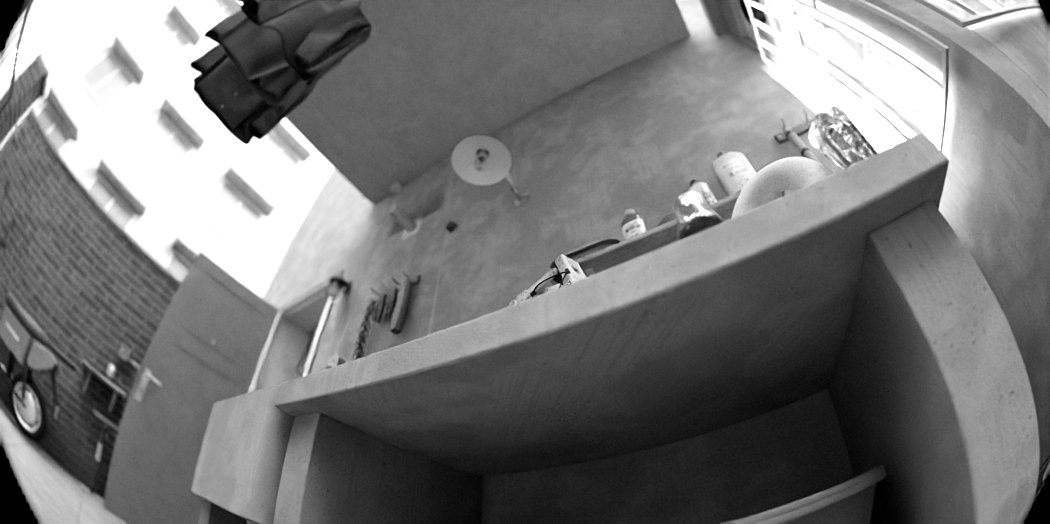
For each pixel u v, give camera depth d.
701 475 0.717
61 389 0.969
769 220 0.363
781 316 0.433
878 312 0.340
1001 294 0.383
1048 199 0.176
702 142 1.371
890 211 0.304
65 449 0.792
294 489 0.556
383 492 0.697
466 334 0.505
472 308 1.489
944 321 0.219
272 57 1.175
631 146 1.589
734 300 0.402
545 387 0.541
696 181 1.134
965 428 0.151
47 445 0.625
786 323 0.446
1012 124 0.246
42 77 0.725
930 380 0.221
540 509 0.855
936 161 0.258
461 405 0.592
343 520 0.579
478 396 0.564
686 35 1.953
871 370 0.390
